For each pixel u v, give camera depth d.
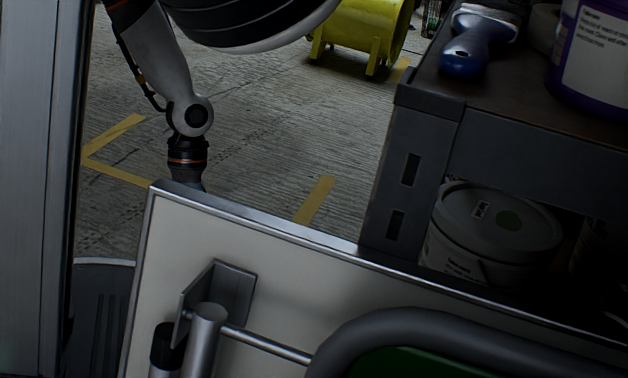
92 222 1.837
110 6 1.063
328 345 0.380
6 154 0.822
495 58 0.498
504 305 0.406
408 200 0.428
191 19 0.299
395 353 0.368
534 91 0.443
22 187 0.840
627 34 0.394
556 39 0.444
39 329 0.925
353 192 2.207
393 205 0.432
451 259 0.833
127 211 1.911
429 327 0.356
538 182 0.398
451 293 0.415
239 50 0.308
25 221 0.857
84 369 1.018
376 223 0.440
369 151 2.501
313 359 0.387
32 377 0.947
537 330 0.402
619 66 0.402
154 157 2.216
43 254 0.881
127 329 0.504
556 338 0.399
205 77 2.905
